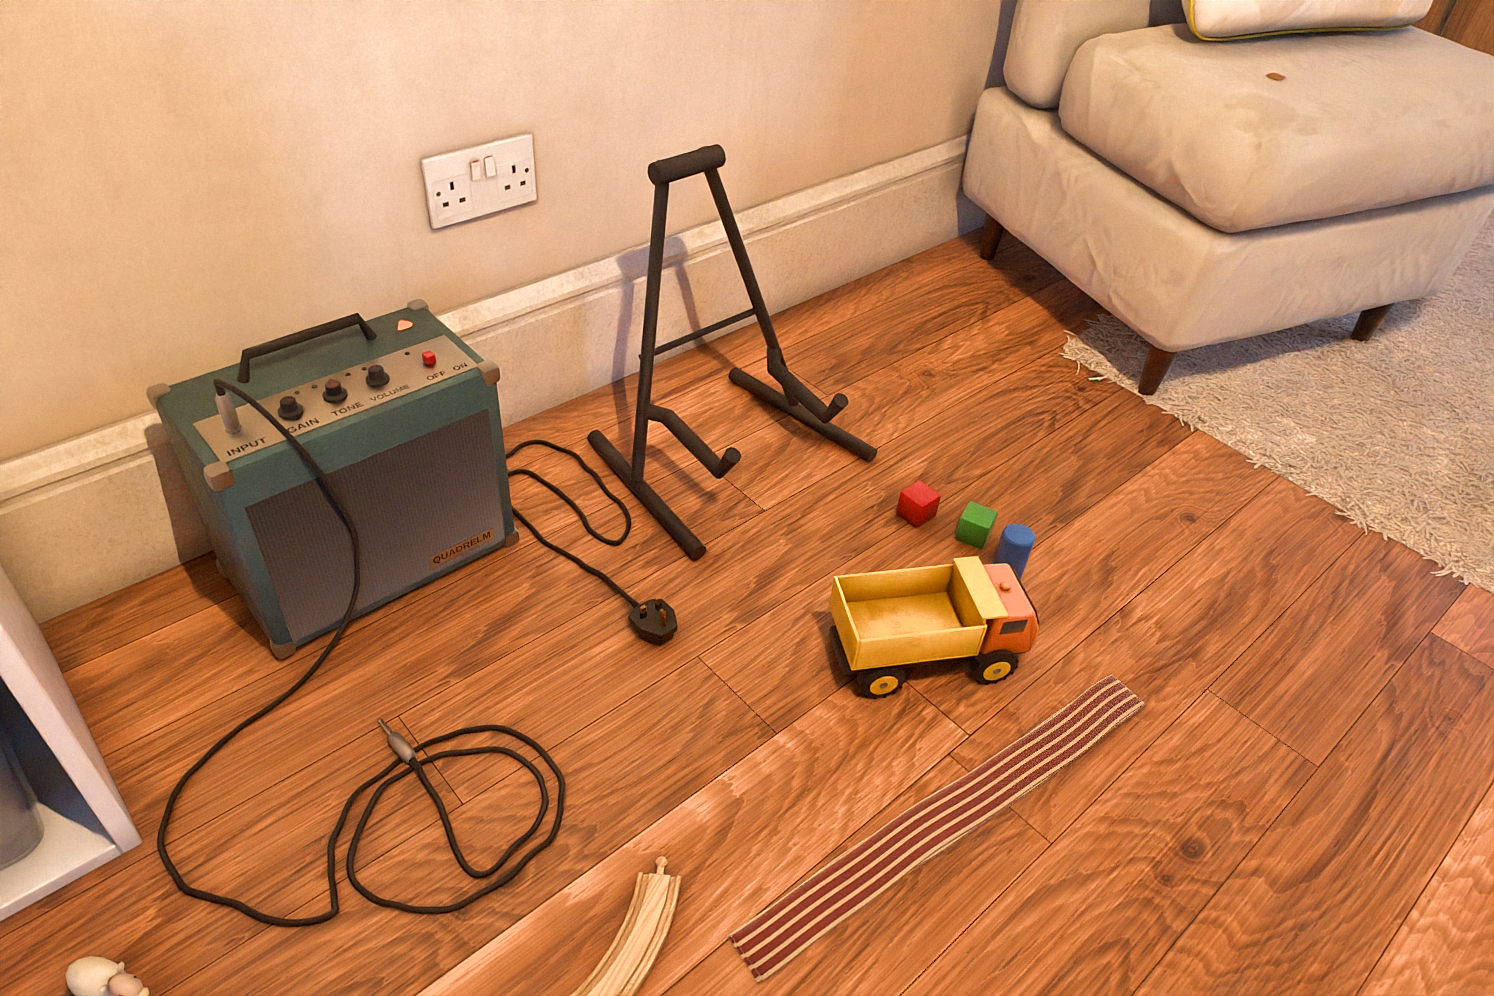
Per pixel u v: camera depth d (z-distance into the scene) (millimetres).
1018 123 1659
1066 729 1109
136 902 903
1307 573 1327
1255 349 1726
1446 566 1353
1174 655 1205
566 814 996
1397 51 1496
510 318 1341
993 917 947
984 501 1391
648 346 1272
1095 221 1539
